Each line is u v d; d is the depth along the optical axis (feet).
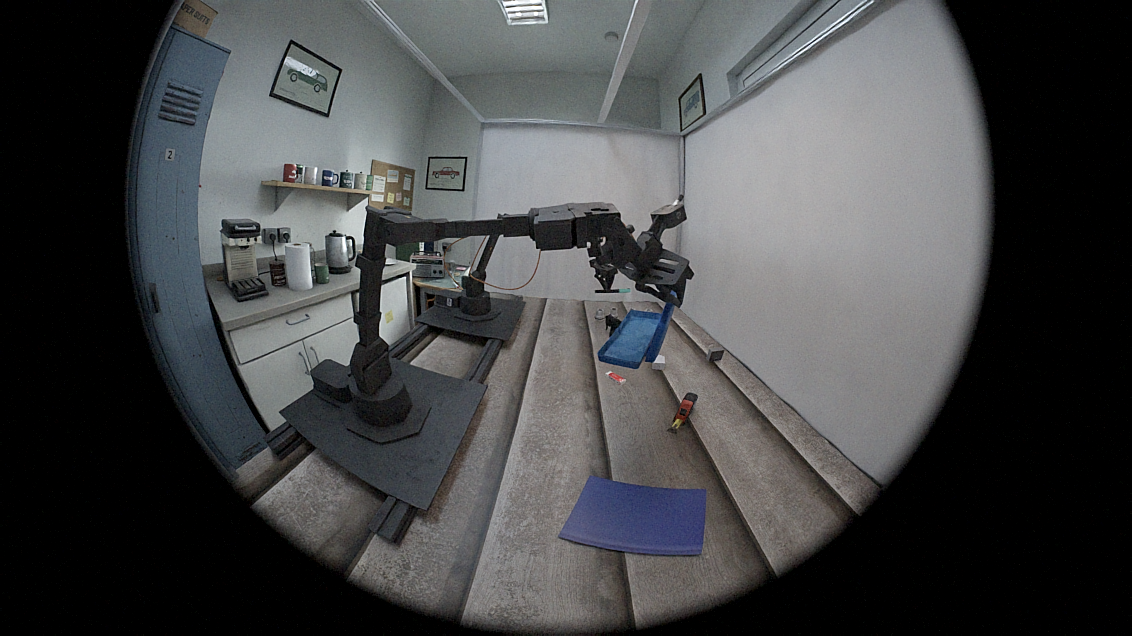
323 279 2.635
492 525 0.471
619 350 1.238
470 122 7.580
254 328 1.094
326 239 3.168
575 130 4.447
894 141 0.530
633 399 1.697
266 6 1.158
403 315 4.519
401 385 1.121
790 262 1.630
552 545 0.375
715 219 3.154
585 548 0.351
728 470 0.696
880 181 0.690
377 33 4.431
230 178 1.493
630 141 4.401
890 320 0.431
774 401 1.189
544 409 1.578
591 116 7.296
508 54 6.471
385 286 4.026
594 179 4.417
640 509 0.577
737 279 2.454
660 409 1.518
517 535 0.427
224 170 1.347
